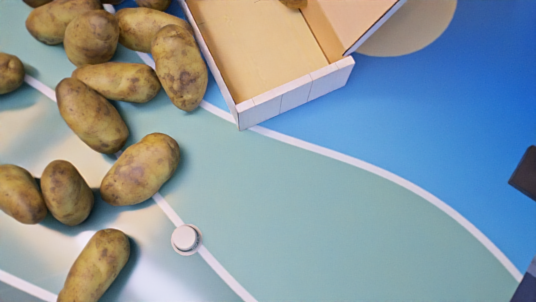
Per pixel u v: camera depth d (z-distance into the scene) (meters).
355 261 0.556
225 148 0.588
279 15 0.638
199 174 0.578
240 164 0.583
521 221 0.575
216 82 0.611
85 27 0.527
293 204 0.572
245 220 0.565
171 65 0.542
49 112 0.593
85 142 0.537
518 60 0.634
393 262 0.557
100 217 0.560
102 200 0.565
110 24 0.529
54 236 0.552
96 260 0.493
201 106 0.602
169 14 0.578
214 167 0.581
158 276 0.544
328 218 0.568
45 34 0.576
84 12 0.533
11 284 0.536
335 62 0.553
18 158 0.576
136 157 0.532
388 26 0.642
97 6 0.568
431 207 0.576
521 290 1.413
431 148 0.597
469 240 0.567
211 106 0.602
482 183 0.586
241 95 0.605
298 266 0.552
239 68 0.615
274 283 0.546
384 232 0.566
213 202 0.569
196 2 0.639
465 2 0.656
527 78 0.627
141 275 0.544
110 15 0.533
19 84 0.579
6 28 0.622
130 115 0.595
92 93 0.528
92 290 0.486
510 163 0.595
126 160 0.533
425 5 0.652
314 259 0.555
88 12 0.531
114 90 0.551
